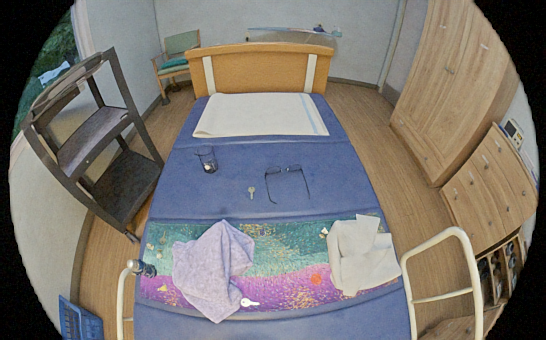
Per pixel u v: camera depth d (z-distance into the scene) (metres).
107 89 1.024
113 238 0.877
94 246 0.795
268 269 0.424
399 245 0.947
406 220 1.065
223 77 0.976
